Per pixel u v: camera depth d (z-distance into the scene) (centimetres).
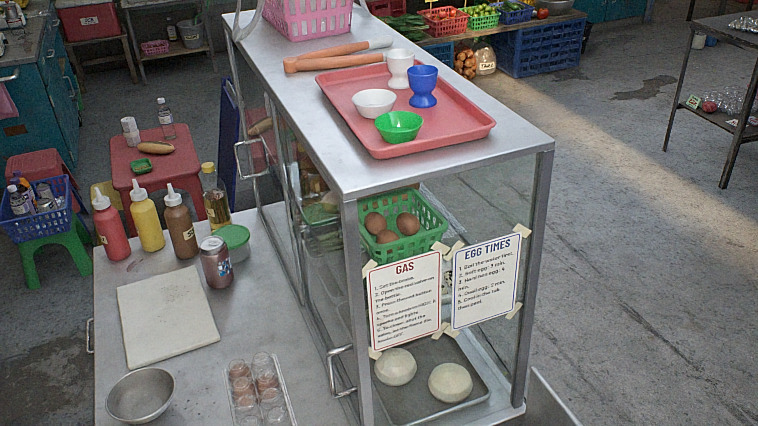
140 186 280.0
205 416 115.3
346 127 89.8
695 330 243.9
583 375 227.6
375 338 90.5
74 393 231.3
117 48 522.2
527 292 97.9
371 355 92.1
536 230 91.2
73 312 269.9
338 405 116.0
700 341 238.9
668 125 357.6
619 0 546.4
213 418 114.8
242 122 157.3
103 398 120.0
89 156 395.0
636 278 271.6
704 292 262.0
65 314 269.1
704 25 316.8
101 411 117.4
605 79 462.1
